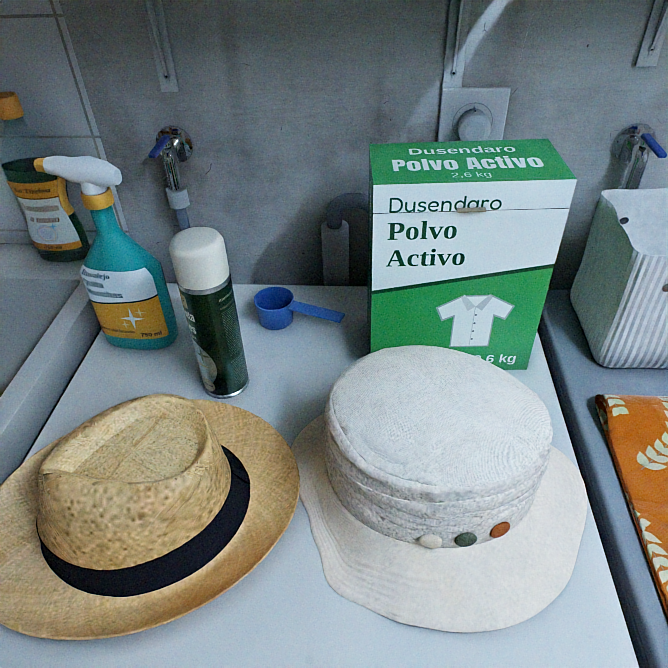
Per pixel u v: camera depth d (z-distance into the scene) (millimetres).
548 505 527
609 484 577
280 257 904
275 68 719
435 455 453
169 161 764
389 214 566
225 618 489
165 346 753
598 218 704
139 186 841
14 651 475
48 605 500
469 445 455
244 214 858
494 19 665
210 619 489
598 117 728
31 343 928
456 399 480
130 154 809
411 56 698
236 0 672
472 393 485
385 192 551
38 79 749
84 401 688
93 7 689
